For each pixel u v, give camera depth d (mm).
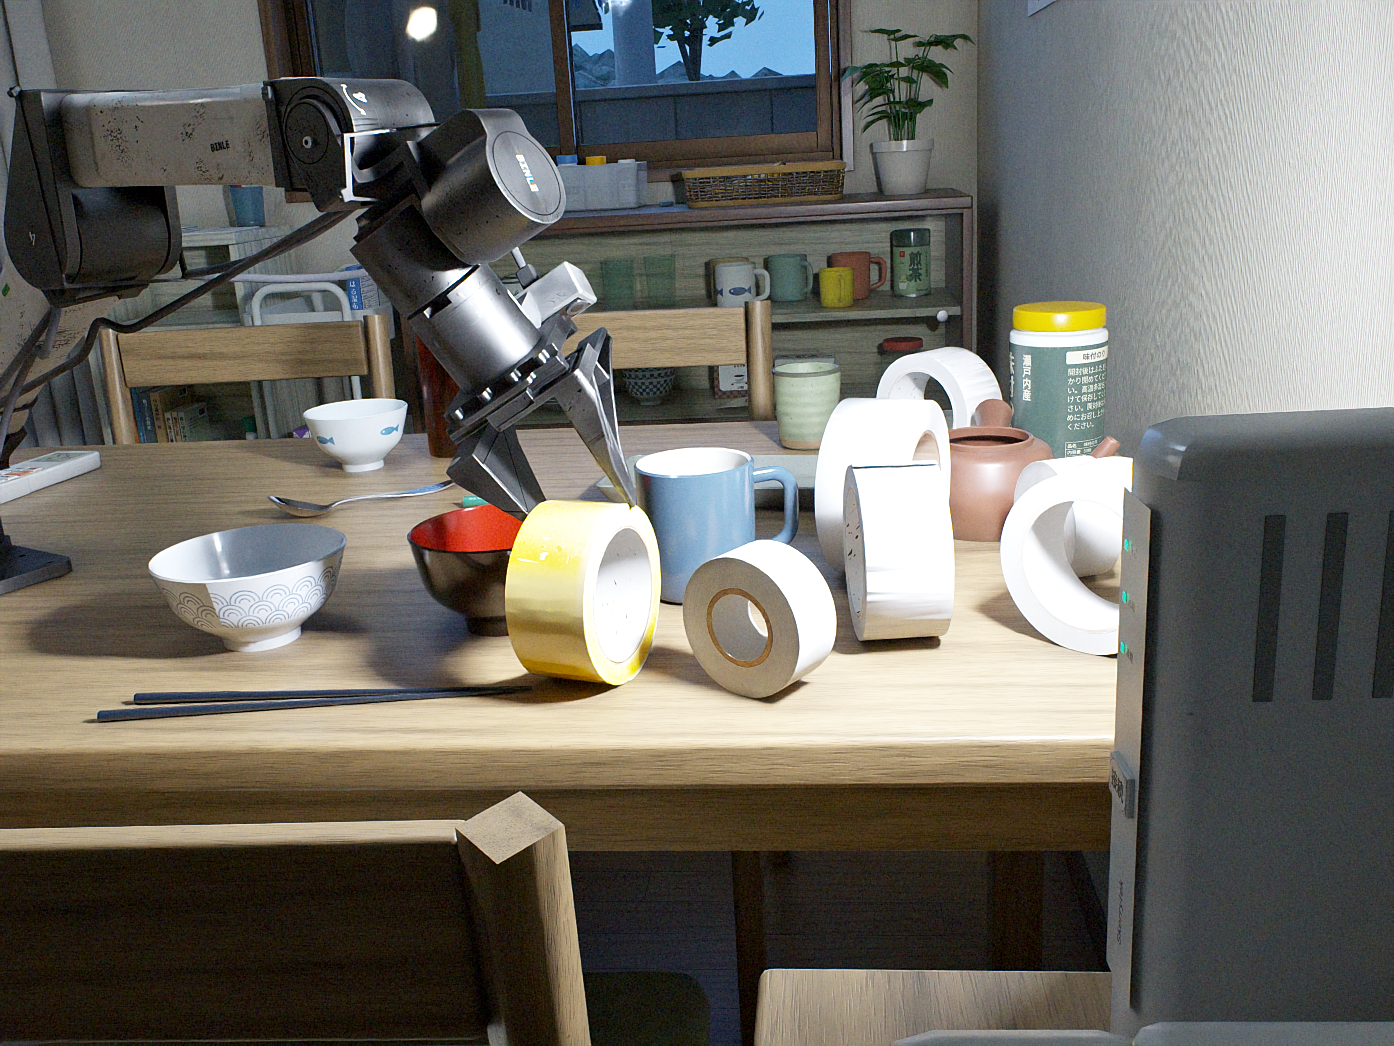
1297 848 276
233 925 414
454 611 824
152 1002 424
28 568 1006
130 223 853
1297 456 254
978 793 721
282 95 707
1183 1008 289
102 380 2728
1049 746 655
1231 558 259
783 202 2500
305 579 809
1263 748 270
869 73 2518
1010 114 2205
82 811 781
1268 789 272
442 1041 861
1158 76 1225
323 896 409
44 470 1316
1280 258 908
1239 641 263
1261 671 265
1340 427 259
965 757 661
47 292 844
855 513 817
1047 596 773
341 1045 863
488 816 402
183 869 409
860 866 1841
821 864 1852
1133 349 1357
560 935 406
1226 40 1016
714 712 705
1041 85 1883
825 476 858
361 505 1177
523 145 687
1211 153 1064
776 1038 356
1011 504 948
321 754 697
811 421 1268
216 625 804
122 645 860
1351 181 782
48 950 421
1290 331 893
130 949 419
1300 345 874
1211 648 264
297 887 409
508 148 676
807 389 1257
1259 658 264
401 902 408
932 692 714
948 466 936
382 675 783
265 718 732
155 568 829
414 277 710
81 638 877
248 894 410
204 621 803
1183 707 270
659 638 816
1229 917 281
